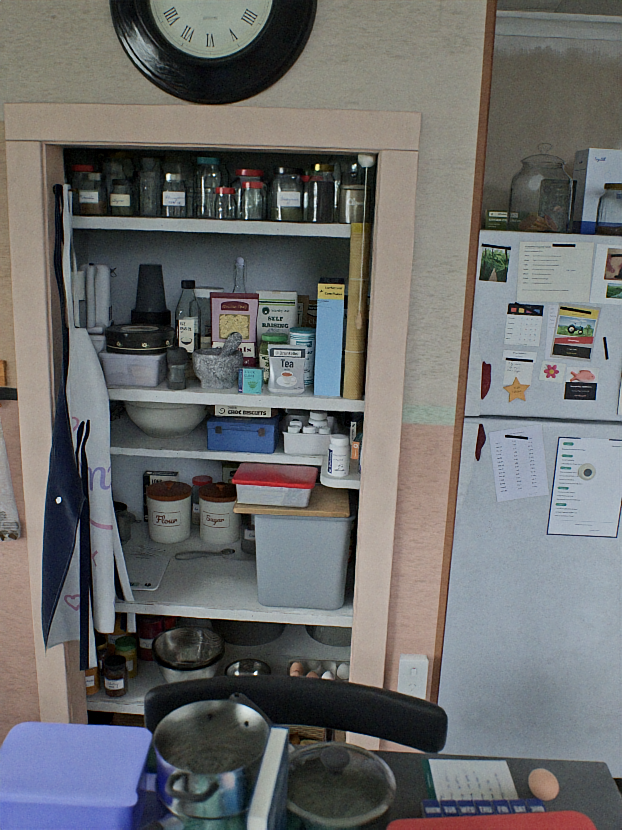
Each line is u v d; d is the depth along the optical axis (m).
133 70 1.688
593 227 2.303
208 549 2.520
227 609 2.146
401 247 1.733
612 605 2.294
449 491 1.887
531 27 2.521
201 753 1.147
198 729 1.143
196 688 1.273
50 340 1.849
